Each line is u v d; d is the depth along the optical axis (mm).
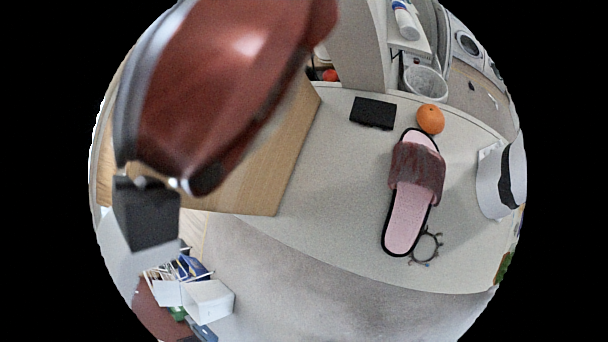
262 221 408
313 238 352
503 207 125
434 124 254
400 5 249
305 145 404
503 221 154
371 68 288
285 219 386
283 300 1260
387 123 323
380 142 337
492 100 704
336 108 392
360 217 325
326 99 408
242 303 1409
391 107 325
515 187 72
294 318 1180
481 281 147
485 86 745
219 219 1721
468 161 244
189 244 1918
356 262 308
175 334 1012
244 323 1349
